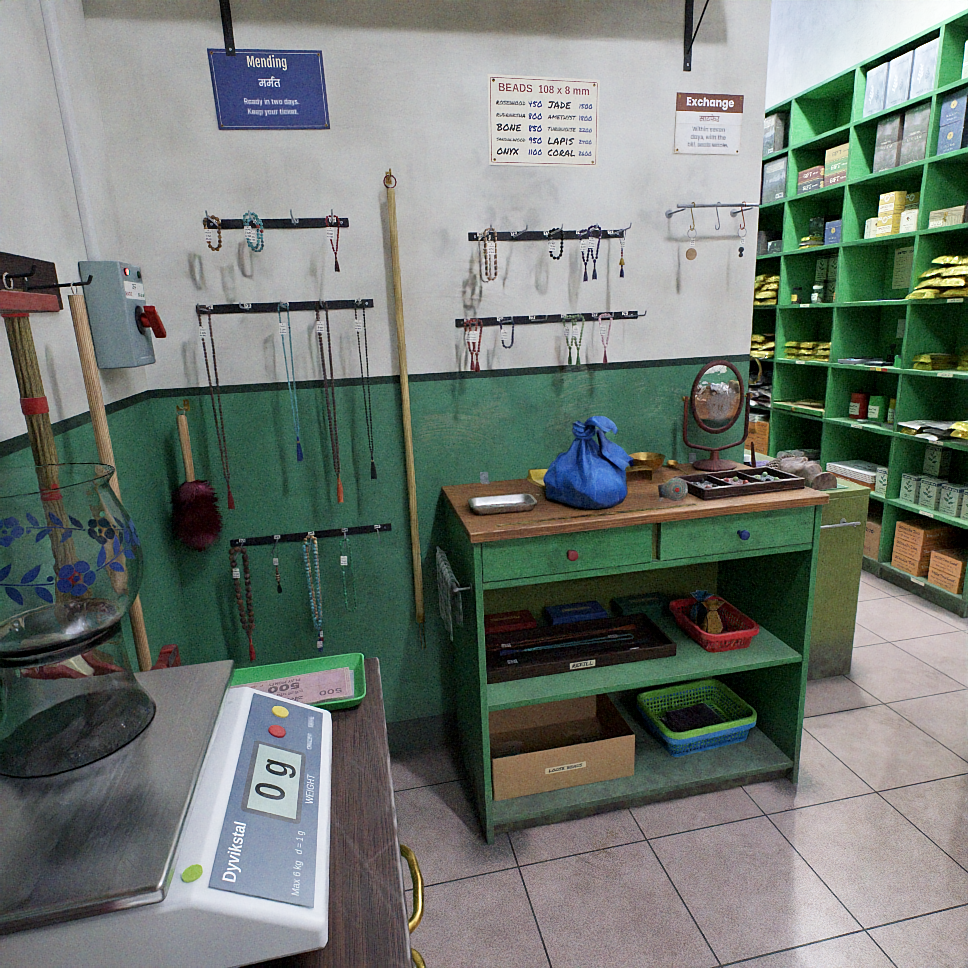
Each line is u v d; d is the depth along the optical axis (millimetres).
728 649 1778
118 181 1529
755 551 1630
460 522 1565
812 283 3687
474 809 1789
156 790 507
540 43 1647
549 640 1851
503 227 1733
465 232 1716
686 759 1847
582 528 1498
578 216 1767
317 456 1772
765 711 1926
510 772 1706
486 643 1852
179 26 1483
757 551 1631
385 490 1834
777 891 1502
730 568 2038
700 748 1873
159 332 1409
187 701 626
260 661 1875
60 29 1300
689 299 1888
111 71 1477
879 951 1356
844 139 3306
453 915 1476
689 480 1753
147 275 1586
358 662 881
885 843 1622
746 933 1406
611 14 1666
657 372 1920
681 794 1797
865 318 3307
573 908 1481
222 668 684
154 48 1483
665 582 2083
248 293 1642
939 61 2608
